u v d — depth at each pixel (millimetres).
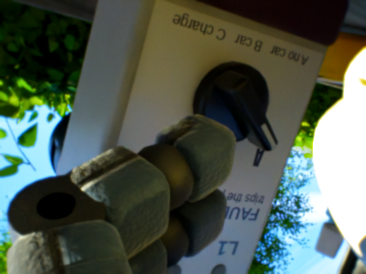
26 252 72
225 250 194
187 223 109
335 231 500
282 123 185
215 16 155
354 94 62
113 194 84
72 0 337
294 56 176
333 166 65
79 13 344
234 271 201
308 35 175
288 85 180
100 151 156
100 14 171
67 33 1273
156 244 101
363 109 59
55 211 93
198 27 153
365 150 59
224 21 157
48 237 74
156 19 145
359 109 60
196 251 115
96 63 168
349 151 61
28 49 1272
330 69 281
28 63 1264
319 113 2349
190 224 109
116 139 154
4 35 1115
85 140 168
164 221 94
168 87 155
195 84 160
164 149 97
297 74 180
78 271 69
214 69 159
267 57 170
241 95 147
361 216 62
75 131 178
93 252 72
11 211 79
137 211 86
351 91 63
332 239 504
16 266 70
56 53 1366
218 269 194
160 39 148
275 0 162
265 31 167
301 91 184
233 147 105
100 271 69
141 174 89
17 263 71
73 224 77
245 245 199
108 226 78
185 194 97
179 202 98
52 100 1370
